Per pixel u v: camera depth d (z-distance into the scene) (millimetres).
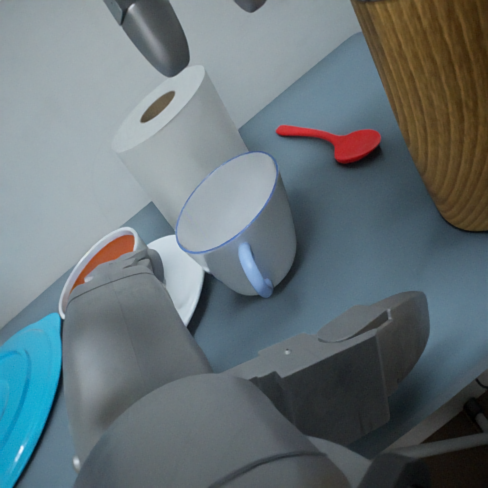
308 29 480
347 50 469
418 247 251
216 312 315
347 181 326
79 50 419
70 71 425
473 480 888
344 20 487
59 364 375
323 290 271
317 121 408
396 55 173
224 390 80
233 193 319
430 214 261
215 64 467
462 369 198
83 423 94
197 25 443
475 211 217
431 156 204
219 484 53
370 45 187
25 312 511
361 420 124
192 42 449
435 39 157
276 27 468
